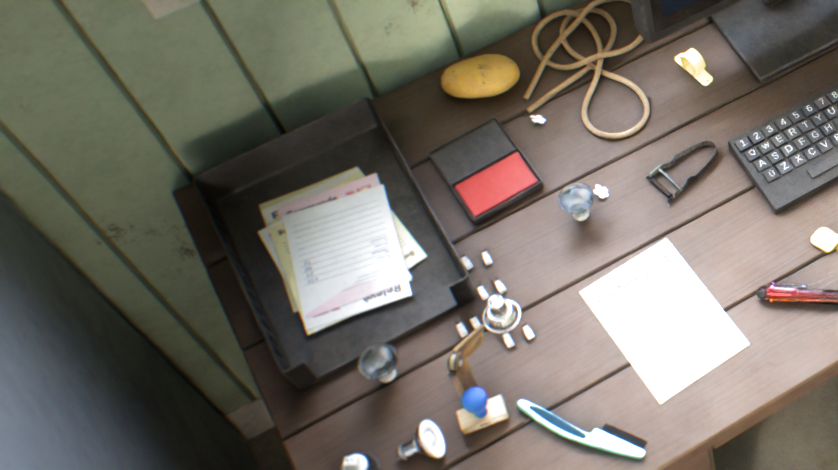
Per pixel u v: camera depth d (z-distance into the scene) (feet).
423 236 5.836
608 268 5.773
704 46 6.458
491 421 5.329
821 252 5.830
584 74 6.344
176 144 5.868
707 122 6.209
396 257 5.746
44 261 5.521
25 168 5.491
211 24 5.492
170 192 6.062
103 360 5.606
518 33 6.489
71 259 6.017
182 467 5.956
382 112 6.218
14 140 5.388
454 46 6.426
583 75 6.352
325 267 5.717
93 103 5.445
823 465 7.844
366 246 5.777
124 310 6.467
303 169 6.022
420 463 5.276
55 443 4.463
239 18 5.553
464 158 6.069
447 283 5.708
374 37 6.077
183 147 5.905
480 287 5.673
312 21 5.794
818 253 5.827
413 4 6.065
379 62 6.214
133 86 5.498
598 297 5.689
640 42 6.452
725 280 5.747
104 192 5.835
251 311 5.638
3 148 5.354
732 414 5.406
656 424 5.379
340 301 5.624
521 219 5.905
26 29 5.013
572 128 6.181
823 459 7.864
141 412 5.764
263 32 5.682
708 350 5.557
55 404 4.680
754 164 5.996
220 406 7.507
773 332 5.613
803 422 7.991
